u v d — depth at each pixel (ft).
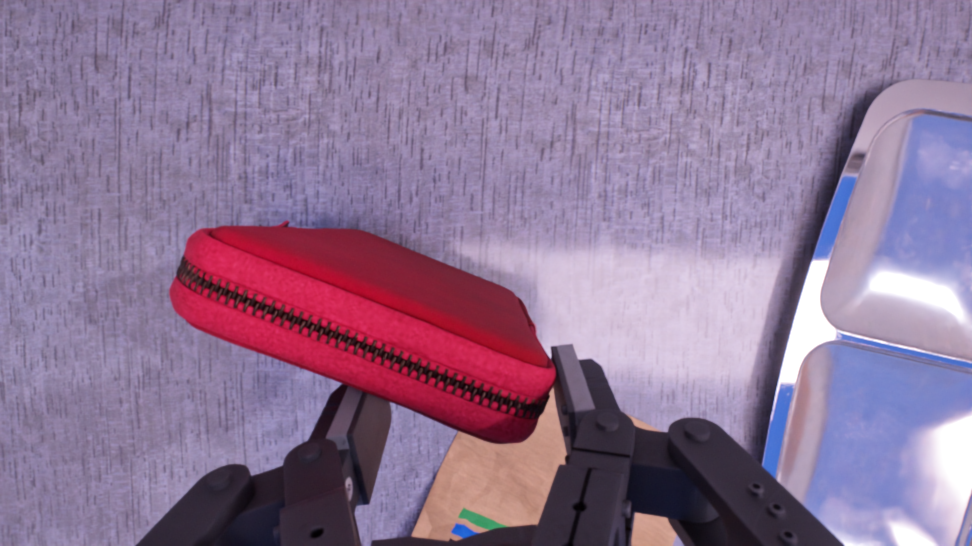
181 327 1.010
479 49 0.984
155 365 1.014
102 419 1.020
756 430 1.050
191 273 0.432
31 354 1.007
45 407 1.015
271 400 1.024
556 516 0.291
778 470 1.017
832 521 1.054
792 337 0.987
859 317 1.009
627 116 0.999
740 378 1.042
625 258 1.019
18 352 1.006
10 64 0.967
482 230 1.009
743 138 1.007
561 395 0.459
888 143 0.987
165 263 1.000
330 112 0.986
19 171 0.982
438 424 1.035
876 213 1.013
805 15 0.992
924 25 0.998
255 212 0.997
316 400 1.026
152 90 0.976
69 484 1.028
